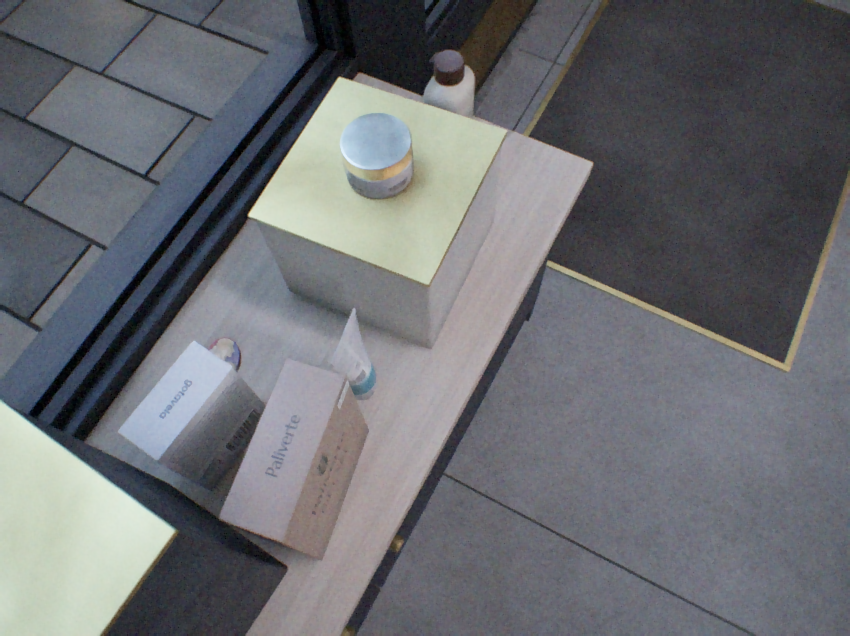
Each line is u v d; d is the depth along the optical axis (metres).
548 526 1.061
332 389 0.511
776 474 1.074
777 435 1.100
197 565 0.404
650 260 1.241
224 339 0.705
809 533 1.033
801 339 1.167
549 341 1.190
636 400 1.138
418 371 0.694
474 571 1.039
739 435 1.103
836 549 1.021
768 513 1.050
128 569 0.340
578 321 1.203
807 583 1.003
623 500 1.071
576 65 1.445
